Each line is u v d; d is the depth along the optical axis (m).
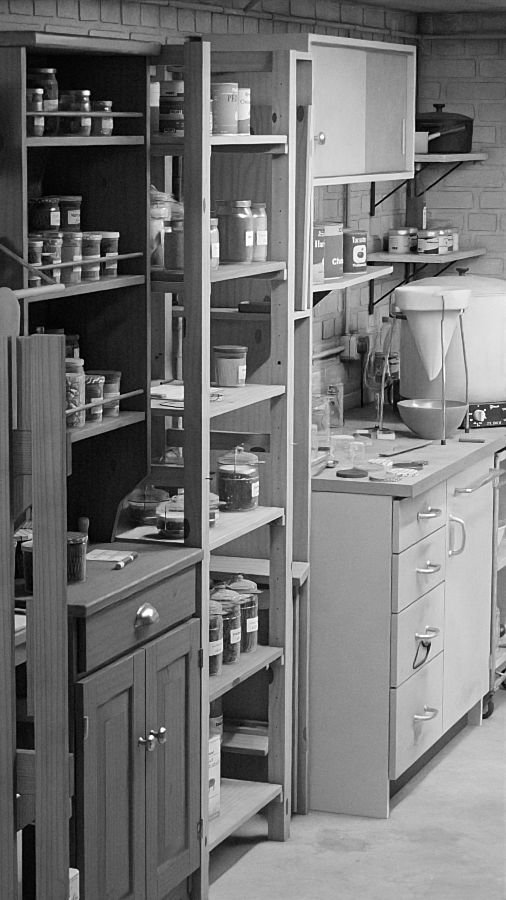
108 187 4.787
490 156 7.484
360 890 5.155
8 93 4.181
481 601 6.406
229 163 5.484
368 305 7.178
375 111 6.104
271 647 5.420
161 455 5.468
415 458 5.963
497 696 6.903
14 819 3.682
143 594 4.568
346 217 6.864
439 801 5.833
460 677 6.229
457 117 7.223
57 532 3.583
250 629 5.345
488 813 5.734
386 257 7.068
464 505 6.161
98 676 4.370
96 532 4.914
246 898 5.098
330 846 5.466
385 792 5.676
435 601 5.932
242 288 5.494
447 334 6.277
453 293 6.202
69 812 3.707
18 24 4.716
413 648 5.754
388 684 5.632
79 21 5.006
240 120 5.118
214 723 5.423
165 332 5.422
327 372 6.811
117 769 4.488
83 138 4.452
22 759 3.678
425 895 5.124
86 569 4.616
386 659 5.624
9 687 3.644
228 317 5.406
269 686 5.452
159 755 4.708
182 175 5.531
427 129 7.215
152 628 4.624
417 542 5.743
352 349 6.886
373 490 5.571
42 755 3.647
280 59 5.217
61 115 4.360
